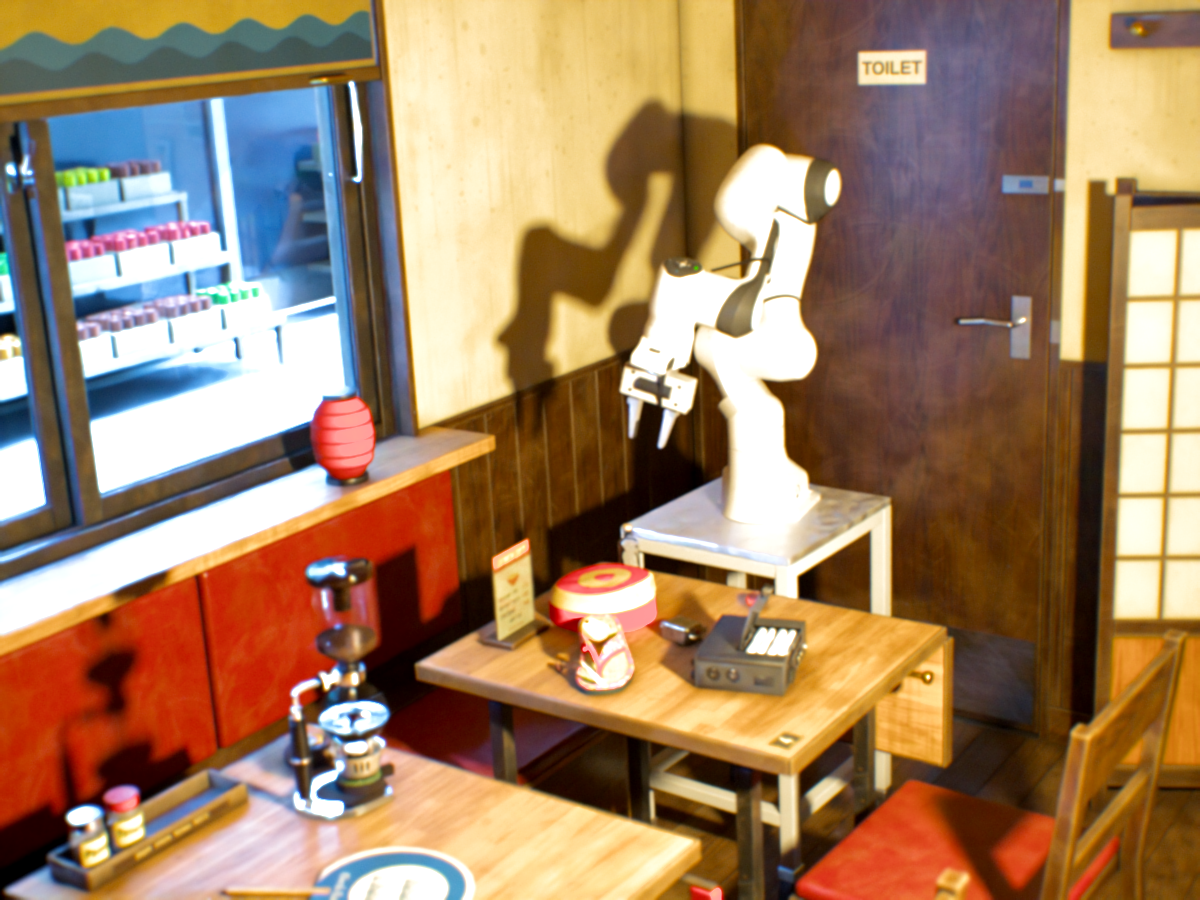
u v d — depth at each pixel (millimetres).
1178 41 3200
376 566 3105
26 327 2544
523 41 3381
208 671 2798
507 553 2701
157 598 2665
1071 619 3670
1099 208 3396
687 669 2582
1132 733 2260
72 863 2085
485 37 3278
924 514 3819
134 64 2542
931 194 3604
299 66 2832
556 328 3599
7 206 2491
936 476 3775
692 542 3071
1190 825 3381
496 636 2725
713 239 3962
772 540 3046
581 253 3644
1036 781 3597
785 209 3092
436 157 3198
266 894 1993
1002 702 3826
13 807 2478
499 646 2702
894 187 3651
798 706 2431
